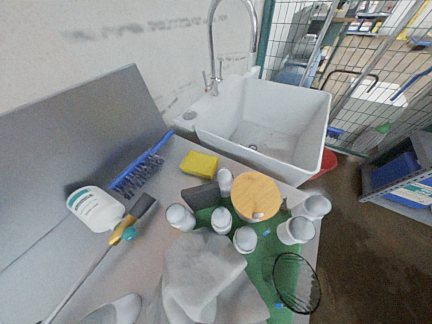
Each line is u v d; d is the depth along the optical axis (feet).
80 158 1.077
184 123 1.852
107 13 0.991
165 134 1.626
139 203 1.020
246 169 1.378
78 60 0.956
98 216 0.934
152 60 1.392
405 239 3.182
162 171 1.406
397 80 8.060
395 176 3.152
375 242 3.170
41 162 0.901
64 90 0.870
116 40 1.091
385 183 3.330
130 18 1.114
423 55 10.378
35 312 0.808
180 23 1.499
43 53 0.824
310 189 4.048
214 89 2.198
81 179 1.138
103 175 1.282
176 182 1.318
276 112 2.876
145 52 1.307
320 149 1.462
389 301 2.584
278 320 0.747
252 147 2.831
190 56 1.792
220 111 2.296
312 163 1.493
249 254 0.938
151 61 1.387
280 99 2.654
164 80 1.598
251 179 1.010
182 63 1.725
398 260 2.952
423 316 2.454
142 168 1.412
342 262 2.970
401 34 13.231
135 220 0.997
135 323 0.765
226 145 1.679
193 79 2.001
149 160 1.371
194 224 1.039
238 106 2.896
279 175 1.563
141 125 1.422
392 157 3.938
